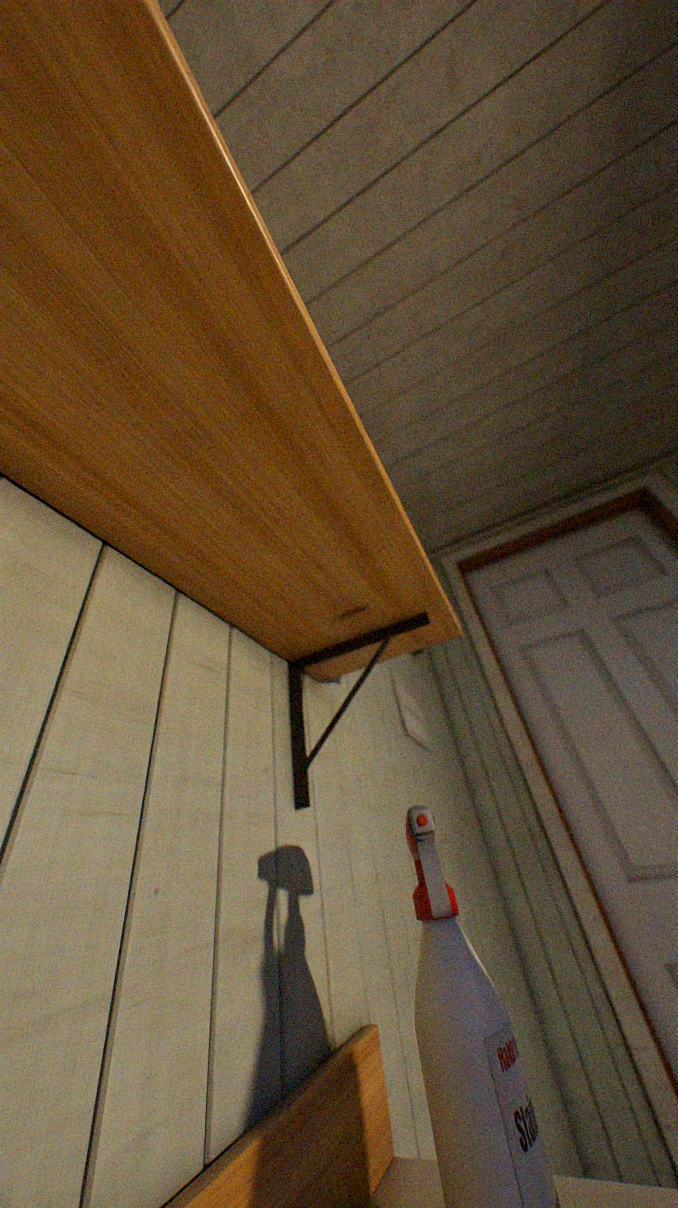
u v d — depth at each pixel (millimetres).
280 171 974
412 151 973
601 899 1323
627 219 1129
